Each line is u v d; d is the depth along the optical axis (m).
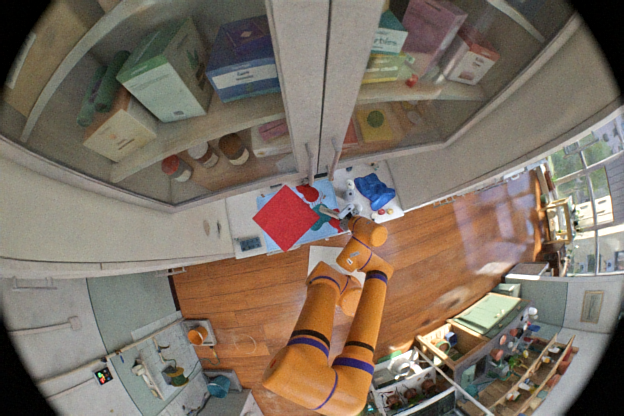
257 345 1.745
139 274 1.371
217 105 0.338
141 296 1.291
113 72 0.184
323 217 1.157
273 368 0.347
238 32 0.248
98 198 0.280
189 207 0.584
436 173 0.757
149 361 0.986
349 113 0.326
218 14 0.293
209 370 1.605
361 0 0.117
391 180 1.204
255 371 1.669
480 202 2.053
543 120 0.210
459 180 0.621
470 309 1.666
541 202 2.053
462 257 1.918
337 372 0.382
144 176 0.457
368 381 0.367
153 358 1.053
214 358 1.687
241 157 0.562
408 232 1.988
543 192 2.050
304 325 0.526
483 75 0.312
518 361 0.706
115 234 0.320
